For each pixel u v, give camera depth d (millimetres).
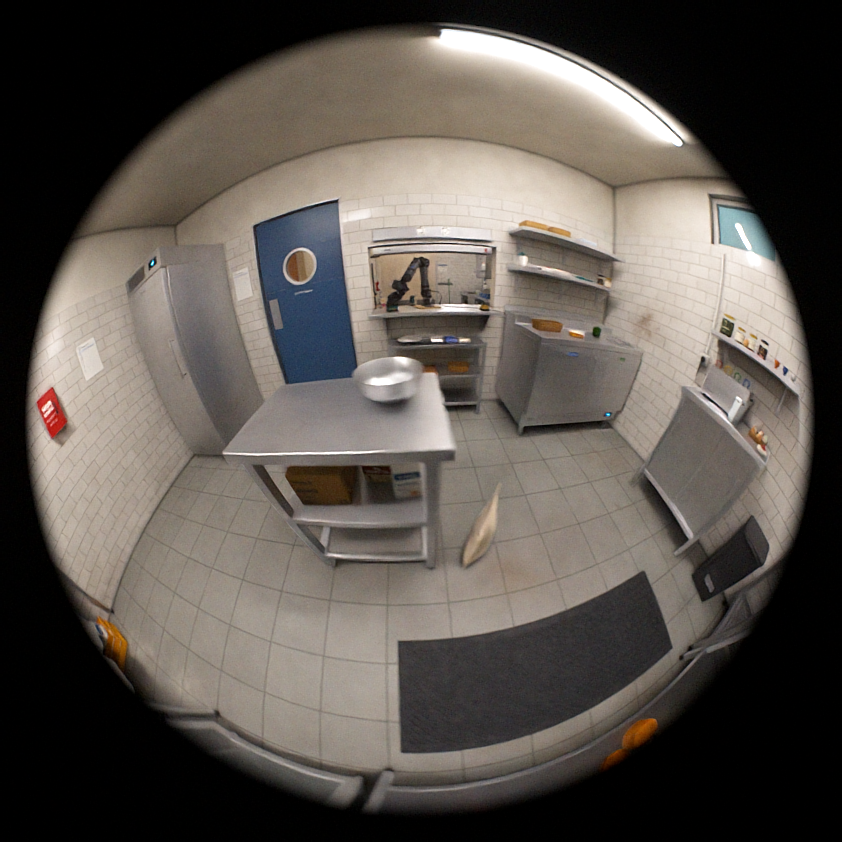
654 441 1293
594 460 1520
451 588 906
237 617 638
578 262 1472
